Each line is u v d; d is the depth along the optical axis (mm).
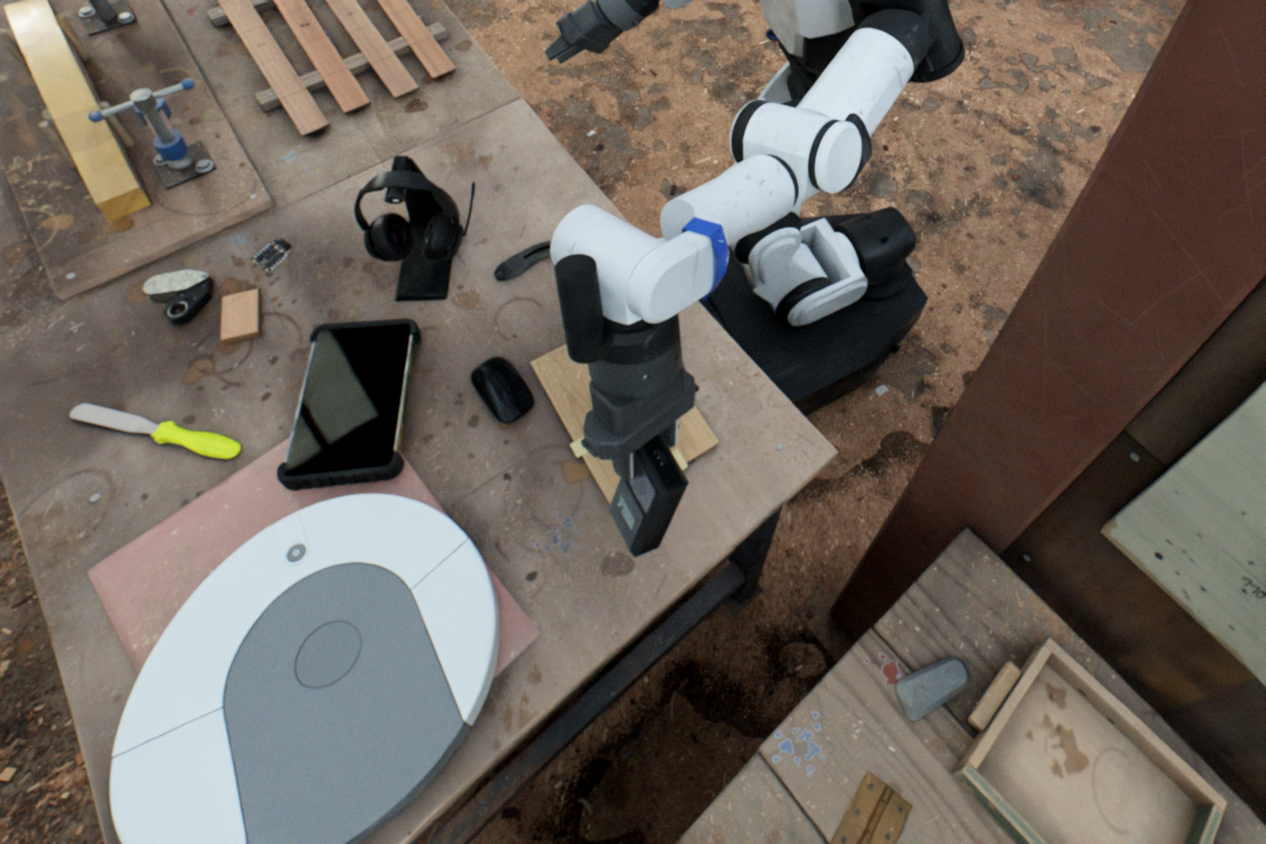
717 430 1187
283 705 807
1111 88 3175
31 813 1285
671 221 817
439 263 1254
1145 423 840
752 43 2927
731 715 1550
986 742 884
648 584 1021
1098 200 723
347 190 1313
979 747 879
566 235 736
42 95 1202
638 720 1511
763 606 1697
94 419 995
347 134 1387
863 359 1998
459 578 919
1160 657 995
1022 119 2952
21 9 1329
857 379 2025
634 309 703
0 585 1452
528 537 1026
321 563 891
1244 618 821
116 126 1218
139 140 1263
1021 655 1000
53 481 949
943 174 2696
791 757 876
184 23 1468
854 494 1918
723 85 2759
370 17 1584
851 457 1987
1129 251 722
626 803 1419
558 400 1152
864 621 1579
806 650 1662
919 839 847
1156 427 831
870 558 1412
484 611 904
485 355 1182
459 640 879
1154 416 827
